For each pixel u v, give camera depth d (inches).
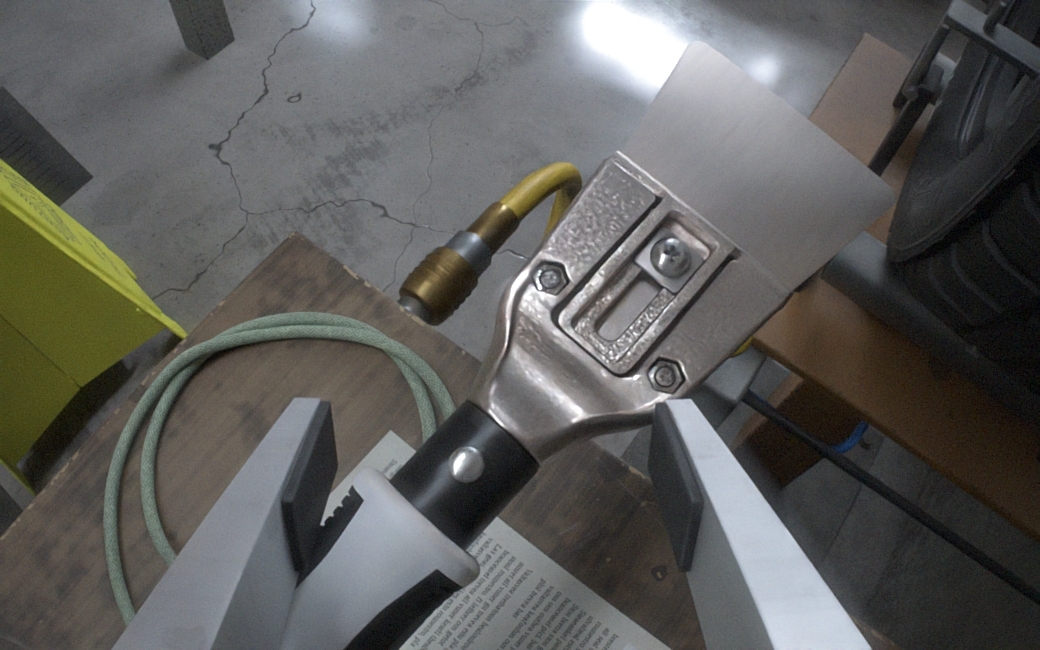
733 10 68.09
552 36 64.37
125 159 55.89
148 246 52.01
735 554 3.78
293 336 10.93
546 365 5.47
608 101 60.77
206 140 57.03
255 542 3.79
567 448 5.28
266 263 11.65
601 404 5.45
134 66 61.14
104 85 59.95
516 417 5.14
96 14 64.83
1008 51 17.03
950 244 11.90
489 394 5.19
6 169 35.07
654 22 66.23
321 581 4.61
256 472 4.45
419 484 4.96
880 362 21.13
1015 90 18.37
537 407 5.20
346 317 11.08
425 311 12.04
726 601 3.87
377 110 59.09
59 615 8.80
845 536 44.31
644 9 67.09
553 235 6.29
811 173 6.91
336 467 5.62
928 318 19.16
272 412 10.48
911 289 15.22
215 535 3.82
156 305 44.94
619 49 64.03
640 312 6.43
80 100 59.04
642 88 61.78
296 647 4.44
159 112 58.42
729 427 47.24
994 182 9.74
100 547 9.33
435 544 4.67
